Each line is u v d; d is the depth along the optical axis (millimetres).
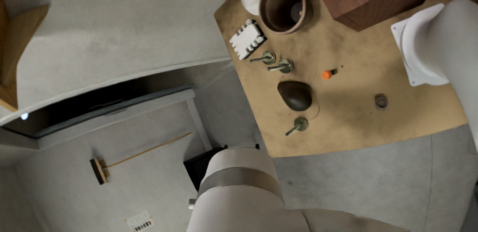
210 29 732
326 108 420
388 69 287
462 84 60
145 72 844
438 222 568
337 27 341
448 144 563
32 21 156
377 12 191
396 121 298
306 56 419
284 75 482
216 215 99
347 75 360
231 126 2003
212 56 1109
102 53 503
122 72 735
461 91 64
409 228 776
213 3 543
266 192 121
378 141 338
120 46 530
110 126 1709
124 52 583
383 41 277
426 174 695
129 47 570
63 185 1171
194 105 2449
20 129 1061
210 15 616
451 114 191
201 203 117
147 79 3812
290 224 91
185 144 2247
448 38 62
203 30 716
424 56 138
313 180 1408
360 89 346
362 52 319
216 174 140
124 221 1501
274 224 92
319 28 372
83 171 1381
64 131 1264
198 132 2404
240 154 179
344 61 355
